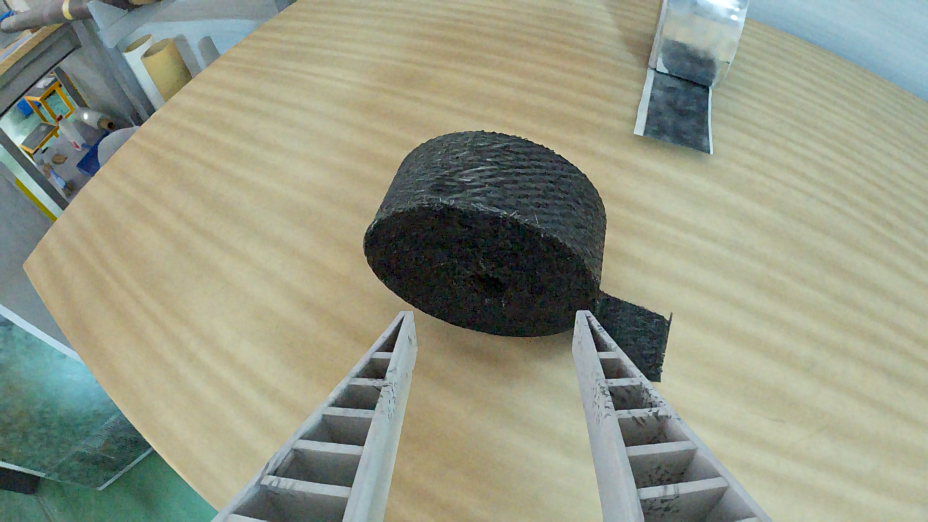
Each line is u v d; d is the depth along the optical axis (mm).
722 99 314
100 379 209
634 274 229
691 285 223
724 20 233
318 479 91
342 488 76
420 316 224
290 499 77
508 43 369
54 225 296
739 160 274
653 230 244
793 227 239
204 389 206
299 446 85
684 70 292
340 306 230
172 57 793
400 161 289
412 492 176
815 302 208
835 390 178
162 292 243
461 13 412
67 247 277
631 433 94
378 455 89
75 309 240
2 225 546
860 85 338
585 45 363
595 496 169
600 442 96
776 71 343
